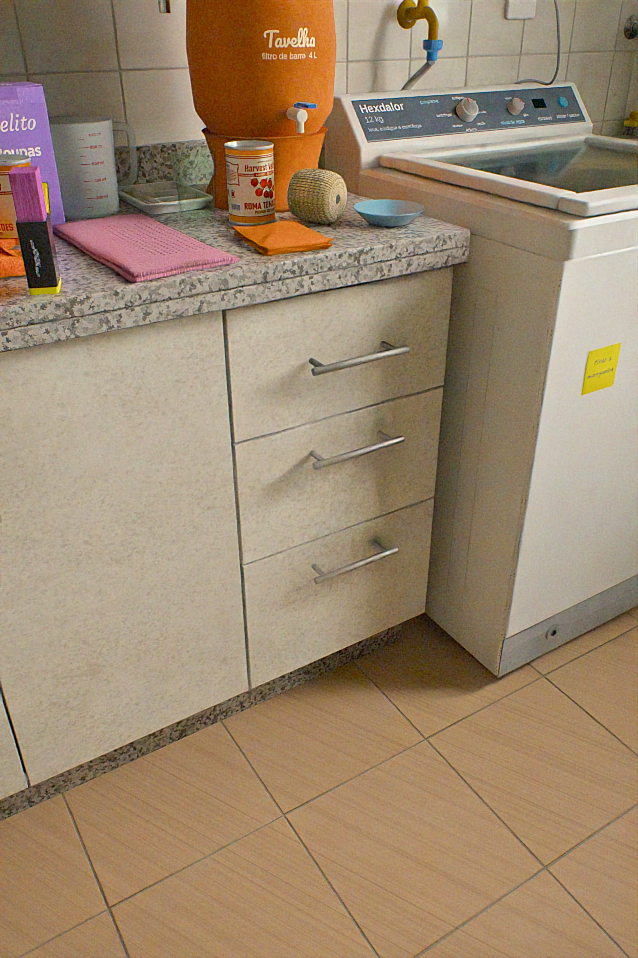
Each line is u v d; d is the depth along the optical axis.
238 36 1.137
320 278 1.075
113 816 1.330
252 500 1.217
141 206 1.271
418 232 1.162
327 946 1.146
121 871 1.246
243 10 1.122
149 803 1.352
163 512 1.138
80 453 1.027
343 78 1.553
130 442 1.059
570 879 1.235
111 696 1.239
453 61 1.668
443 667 1.630
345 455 1.223
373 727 1.494
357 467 1.306
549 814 1.333
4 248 0.977
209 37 1.155
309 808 1.343
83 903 1.201
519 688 1.581
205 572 1.230
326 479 1.281
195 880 1.233
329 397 1.209
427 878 1.236
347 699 1.555
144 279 0.955
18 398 0.951
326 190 1.157
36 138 1.127
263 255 1.055
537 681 1.596
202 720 1.478
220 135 1.246
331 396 1.210
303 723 1.503
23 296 0.907
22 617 1.089
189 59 1.214
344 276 1.094
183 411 1.082
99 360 0.985
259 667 1.394
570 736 1.476
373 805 1.348
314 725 1.499
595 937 1.157
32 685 1.149
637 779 1.394
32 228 0.875
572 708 1.535
